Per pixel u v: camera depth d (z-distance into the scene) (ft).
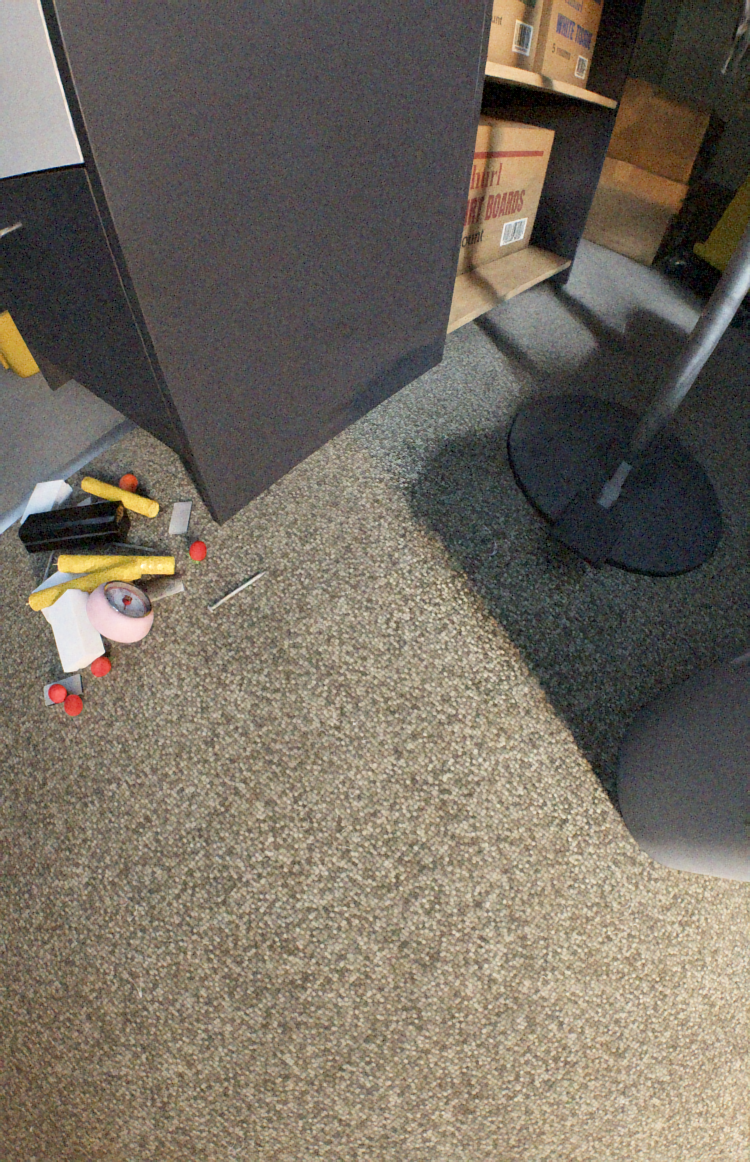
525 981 0.998
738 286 0.949
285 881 1.165
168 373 1.110
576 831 1.207
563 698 1.413
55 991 0.951
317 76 0.707
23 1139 0.652
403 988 1.010
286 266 1.144
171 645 1.516
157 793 1.280
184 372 1.150
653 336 2.636
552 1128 0.741
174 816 1.248
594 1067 0.833
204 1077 0.860
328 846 1.214
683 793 0.910
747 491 1.896
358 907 1.129
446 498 1.814
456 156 1.239
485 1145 0.734
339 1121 0.800
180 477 1.889
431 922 1.102
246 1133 0.770
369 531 1.735
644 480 1.729
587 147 1.983
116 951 1.037
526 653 1.492
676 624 1.533
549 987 0.982
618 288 3.045
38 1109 0.727
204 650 1.508
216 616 1.568
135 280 0.848
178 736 1.367
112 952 1.034
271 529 1.744
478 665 1.475
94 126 0.519
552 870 1.155
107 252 0.808
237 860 1.191
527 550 1.693
